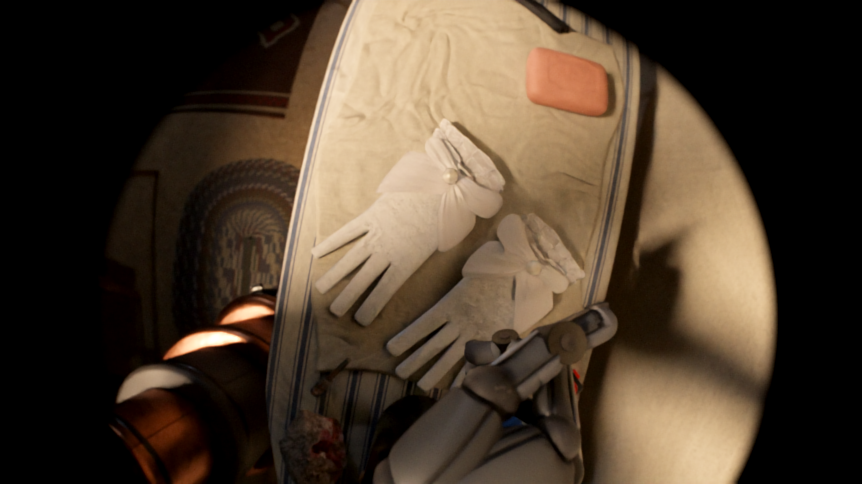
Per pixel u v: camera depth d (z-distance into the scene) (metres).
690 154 0.325
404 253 0.295
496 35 0.287
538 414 0.092
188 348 0.648
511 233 0.287
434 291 0.315
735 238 0.257
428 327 0.307
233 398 0.526
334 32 1.025
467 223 0.287
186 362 0.514
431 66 0.287
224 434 0.500
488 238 0.312
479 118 0.297
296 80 1.041
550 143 0.305
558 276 0.297
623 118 0.308
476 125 0.298
